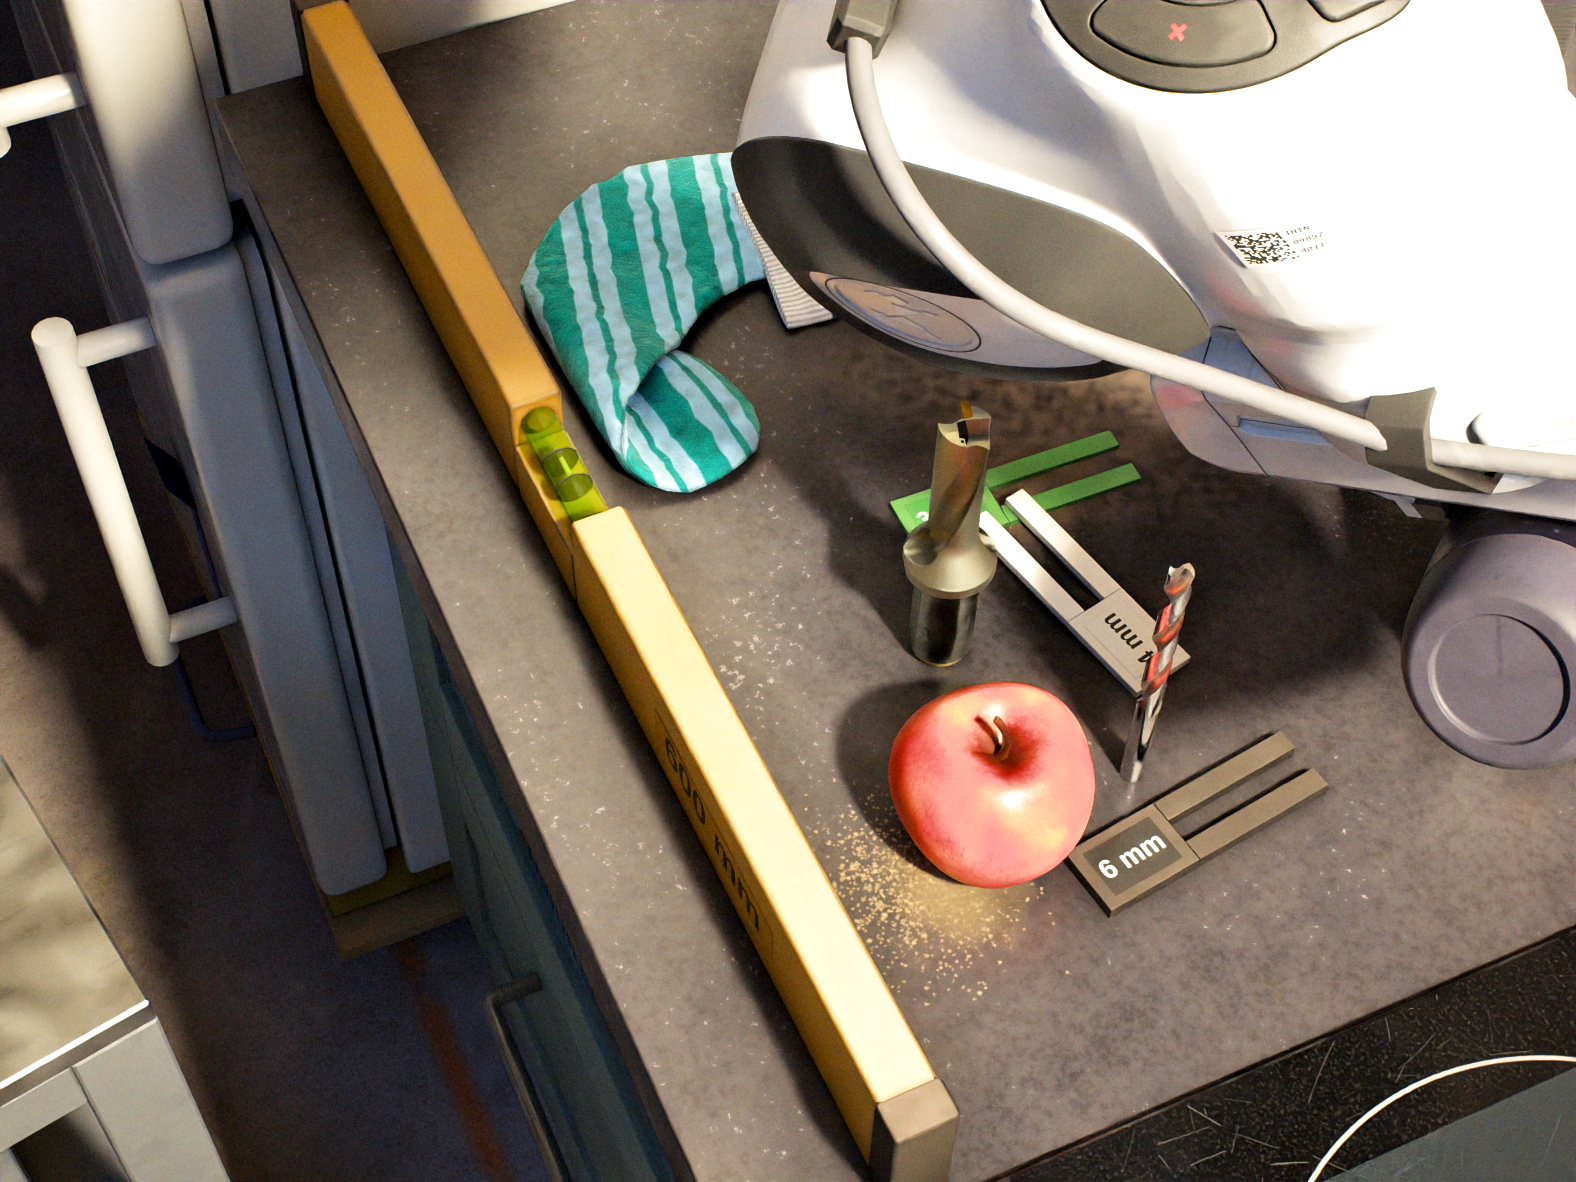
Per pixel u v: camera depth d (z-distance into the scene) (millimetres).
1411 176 432
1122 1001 811
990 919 829
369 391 972
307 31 1034
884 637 902
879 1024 747
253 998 1806
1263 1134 776
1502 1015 804
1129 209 460
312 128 1066
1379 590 919
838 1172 772
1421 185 435
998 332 507
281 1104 1755
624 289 992
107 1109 1008
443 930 1844
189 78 1098
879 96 478
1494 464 503
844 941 765
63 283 2254
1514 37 434
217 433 1282
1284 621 910
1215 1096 784
